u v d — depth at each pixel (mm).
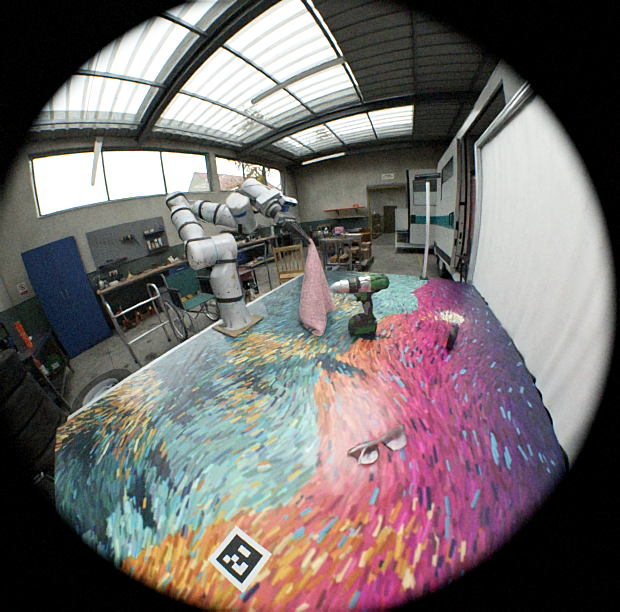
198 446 333
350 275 1371
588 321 132
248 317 861
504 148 387
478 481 168
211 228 4593
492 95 525
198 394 486
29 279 1332
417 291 957
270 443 343
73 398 1141
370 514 187
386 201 11776
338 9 651
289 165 6735
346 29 924
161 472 261
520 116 222
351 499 218
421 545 118
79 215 1916
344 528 175
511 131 301
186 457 304
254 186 672
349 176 6441
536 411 213
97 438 299
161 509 189
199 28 700
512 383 309
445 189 2190
